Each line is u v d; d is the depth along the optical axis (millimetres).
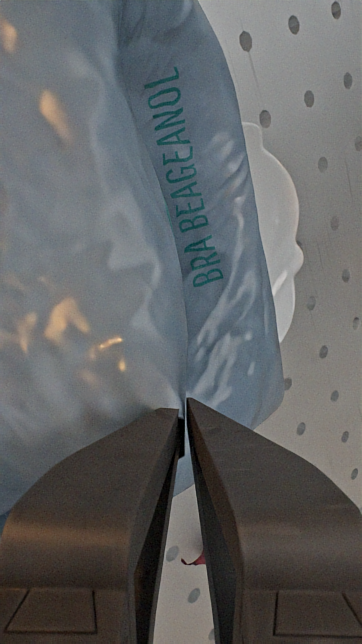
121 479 81
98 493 75
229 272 260
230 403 254
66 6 153
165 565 341
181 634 362
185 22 215
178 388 135
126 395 132
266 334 268
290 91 342
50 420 136
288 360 387
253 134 293
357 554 65
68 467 85
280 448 95
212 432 107
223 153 251
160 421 116
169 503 116
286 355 385
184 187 258
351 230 411
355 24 372
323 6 348
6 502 150
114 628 61
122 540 66
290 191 319
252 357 261
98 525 68
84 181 144
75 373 136
